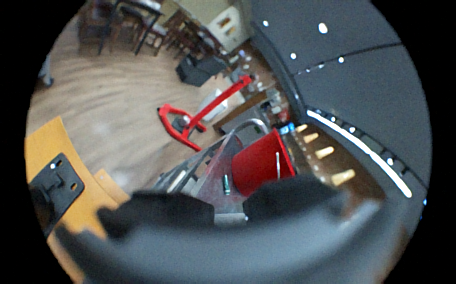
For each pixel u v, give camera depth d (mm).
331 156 2379
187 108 1486
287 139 4751
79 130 317
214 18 2048
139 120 810
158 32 817
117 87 645
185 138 1135
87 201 65
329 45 928
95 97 443
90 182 79
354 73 804
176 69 1550
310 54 1671
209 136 1677
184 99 1503
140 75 917
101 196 88
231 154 299
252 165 219
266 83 5541
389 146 534
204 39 1568
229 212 194
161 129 999
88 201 66
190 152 1224
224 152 254
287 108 5937
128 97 747
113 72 599
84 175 73
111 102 584
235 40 4012
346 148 2097
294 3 695
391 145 487
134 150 697
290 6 839
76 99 278
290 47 2267
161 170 846
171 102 1251
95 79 424
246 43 4510
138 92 860
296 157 3442
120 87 675
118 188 488
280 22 1605
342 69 1031
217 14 1900
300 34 1405
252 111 1599
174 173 460
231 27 2857
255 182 215
